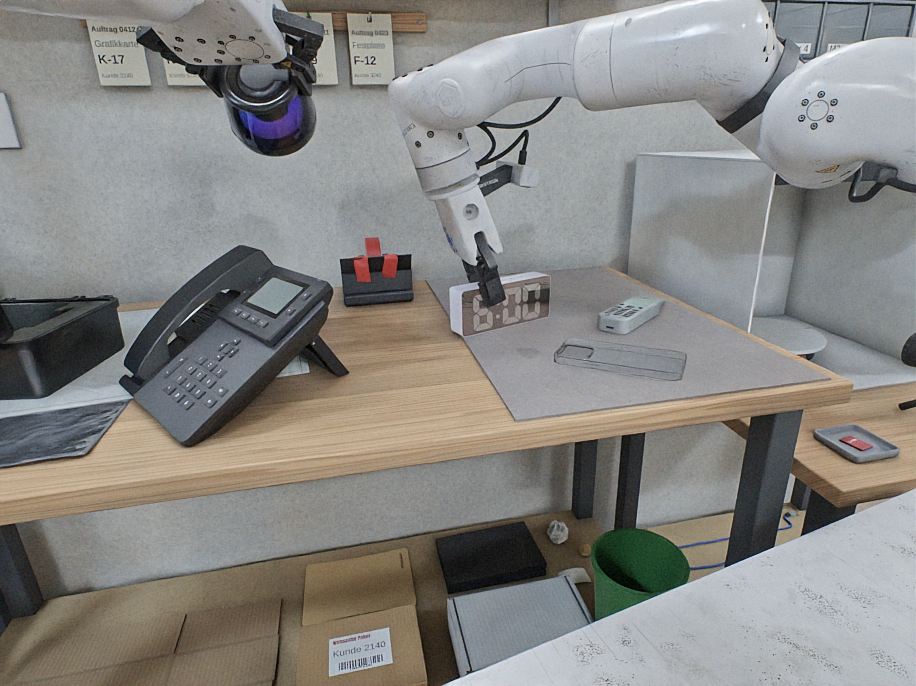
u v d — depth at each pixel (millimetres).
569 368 669
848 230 1123
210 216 1010
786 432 666
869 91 388
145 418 578
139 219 985
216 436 540
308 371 683
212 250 1030
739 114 545
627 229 1204
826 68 399
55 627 1061
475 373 668
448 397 609
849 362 1037
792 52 528
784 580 545
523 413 564
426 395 615
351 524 1301
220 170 988
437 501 1334
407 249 1111
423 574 1168
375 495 1289
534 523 1313
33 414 593
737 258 849
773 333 1084
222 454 508
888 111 389
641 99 523
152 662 976
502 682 451
